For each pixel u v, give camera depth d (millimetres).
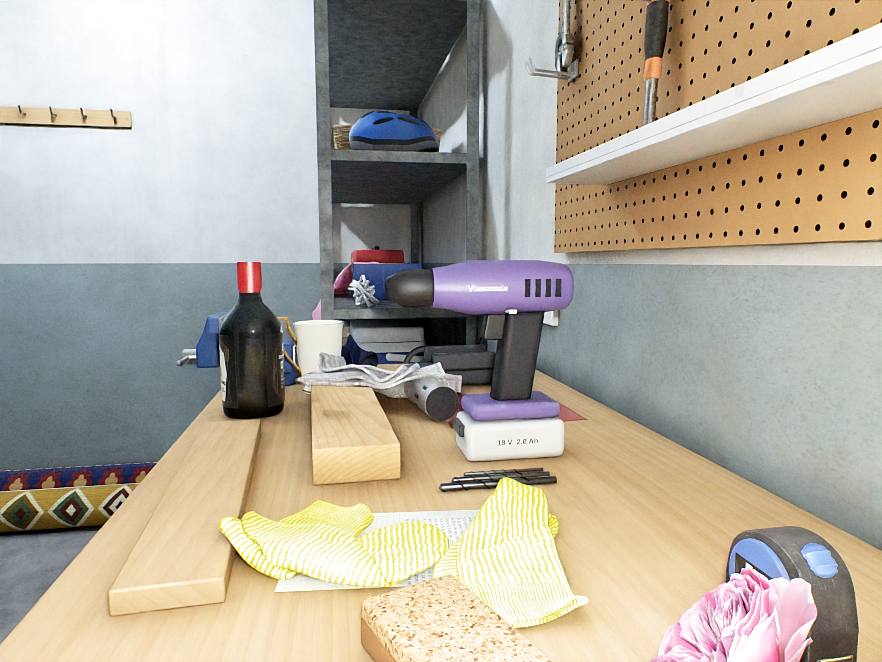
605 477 637
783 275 604
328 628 375
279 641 363
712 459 724
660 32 732
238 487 562
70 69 2654
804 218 544
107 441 2852
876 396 503
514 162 1468
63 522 2495
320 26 1616
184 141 2768
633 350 908
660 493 592
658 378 840
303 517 518
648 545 484
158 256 2802
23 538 2458
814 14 527
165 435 2896
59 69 2646
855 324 522
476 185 1738
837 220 509
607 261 987
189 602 398
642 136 627
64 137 2679
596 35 953
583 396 1019
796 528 362
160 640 364
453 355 1093
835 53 387
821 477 562
